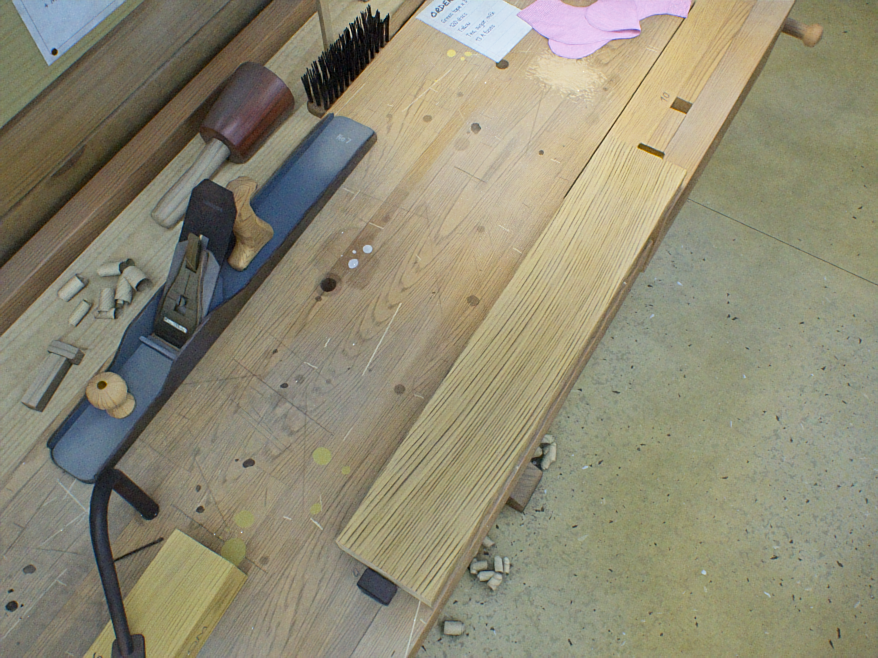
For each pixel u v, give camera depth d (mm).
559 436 1785
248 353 911
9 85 857
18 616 781
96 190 1020
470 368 862
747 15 1155
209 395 887
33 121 932
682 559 1659
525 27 1146
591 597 1625
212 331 901
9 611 783
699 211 2065
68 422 858
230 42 1140
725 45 1127
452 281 952
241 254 945
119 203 1038
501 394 848
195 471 847
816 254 2001
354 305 939
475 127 1062
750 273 1977
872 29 2362
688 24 1147
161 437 865
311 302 941
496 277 954
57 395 930
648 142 1048
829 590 1627
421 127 1063
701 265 1989
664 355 1875
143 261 1015
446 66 1114
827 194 2086
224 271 955
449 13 1161
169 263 1013
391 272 959
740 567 1650
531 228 987
